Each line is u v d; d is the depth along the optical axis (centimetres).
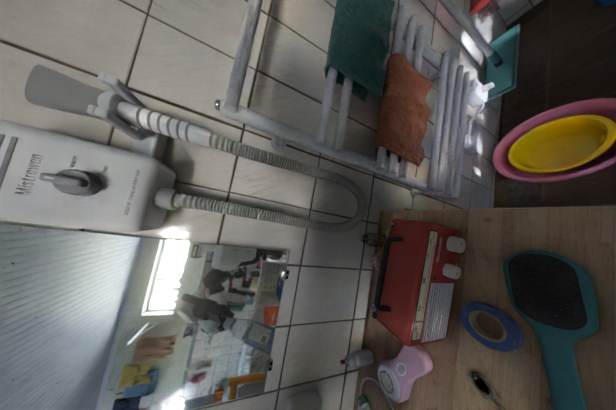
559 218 20.7
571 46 68.4
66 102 19.5
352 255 45.8
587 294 17.5
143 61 28.3
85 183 18.2
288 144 38.7
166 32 29.7
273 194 37.1
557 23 73.3
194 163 31.1
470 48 73.8
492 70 73.2
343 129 33.6
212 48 32.6
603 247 17.8
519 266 21.0
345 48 32.9
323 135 31.7
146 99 28.5
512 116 81.0
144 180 22.0
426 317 25.8
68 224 19.3
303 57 40.6
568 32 69.9
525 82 79.1
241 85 26.4
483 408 23.4
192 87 31.2
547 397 19.1
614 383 16.1
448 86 51.5
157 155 27.2
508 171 73.0
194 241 31.0
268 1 37.2
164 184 25.8
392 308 28.0
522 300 21.1
